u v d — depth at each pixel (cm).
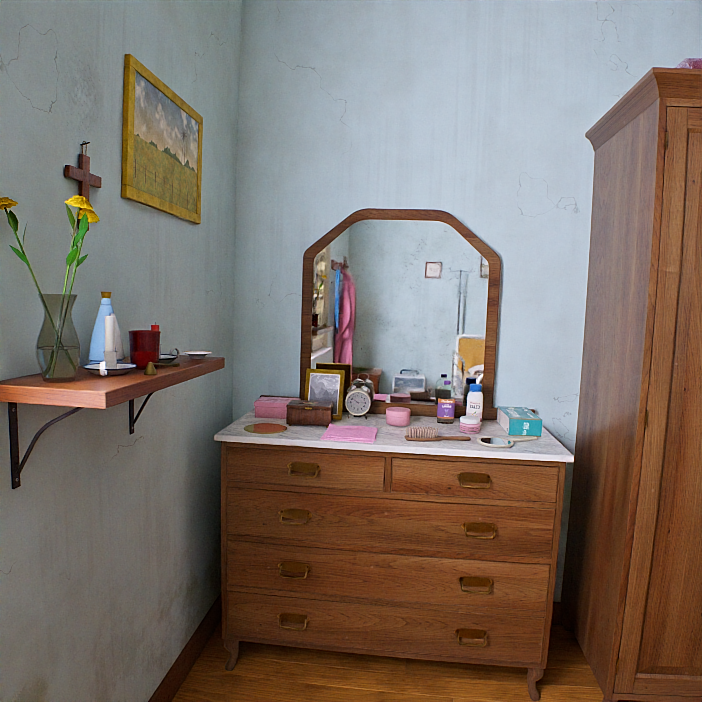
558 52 199.0
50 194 104.9
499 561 170.0
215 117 190.5
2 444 94.8
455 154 206.7
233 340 223.0
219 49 190.0
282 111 212.3
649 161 151.3
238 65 211.2
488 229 208.0
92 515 124.7
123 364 112.3
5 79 90.3
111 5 120.8
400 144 208.6
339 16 206.5
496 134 204.3
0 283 92.8
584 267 205.3
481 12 200.6
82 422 119.7
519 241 207.1
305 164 213.2
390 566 174.0
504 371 212.3
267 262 218.5
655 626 158.6
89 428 122.6
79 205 86.1
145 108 137.9
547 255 206.4
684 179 146.2
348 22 206.3
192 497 185.7
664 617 158.0
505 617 171.4
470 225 208.6
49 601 108.9
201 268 185.5
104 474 129.5
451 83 204.3
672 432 153.4
